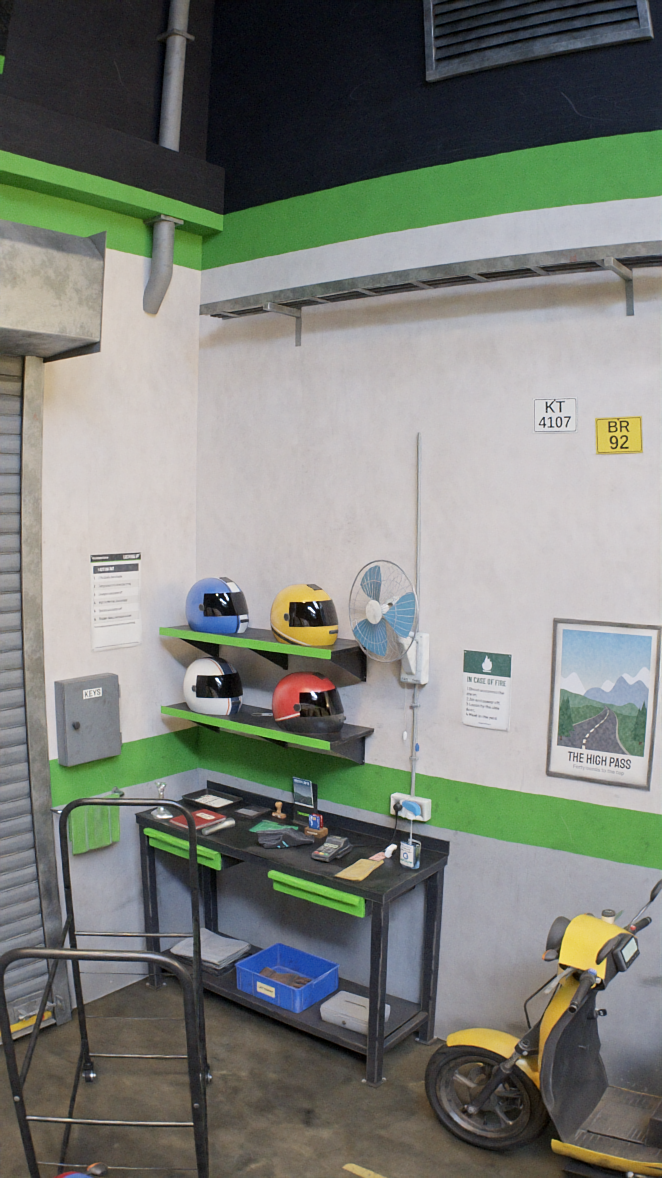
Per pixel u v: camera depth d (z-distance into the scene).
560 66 3.120
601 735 3.175
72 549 3.778
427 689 3.622
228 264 4.185
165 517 4.202
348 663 3.709
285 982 3.746
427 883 3.647
